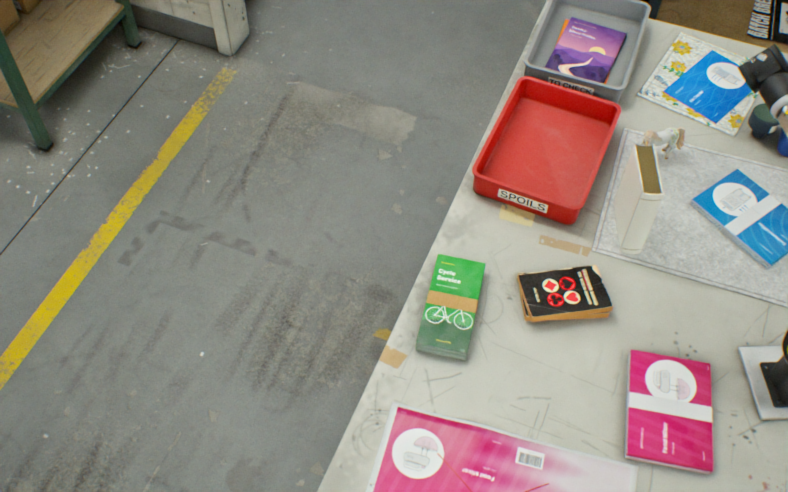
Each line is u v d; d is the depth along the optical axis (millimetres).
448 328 1611
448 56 3367
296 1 3577
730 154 1910
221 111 3192
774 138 1938
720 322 1650
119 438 2416
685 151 1913
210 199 2938
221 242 2827
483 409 1544
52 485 2336
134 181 2988
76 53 3063
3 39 2692
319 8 3548
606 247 1755
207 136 3116
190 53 3386
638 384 1550
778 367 1534
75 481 2342
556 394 1560
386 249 2806
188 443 2406
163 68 3335
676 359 1580
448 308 1637
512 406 1547
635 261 1734
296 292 2707
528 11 3529
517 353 1612
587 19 2185
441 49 3391
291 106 3205
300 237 2837
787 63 1460
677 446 1479
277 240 2831
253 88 3265
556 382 1575
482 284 1706
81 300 2694
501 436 1509
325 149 3074
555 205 1758
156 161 3042
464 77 3294
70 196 2949
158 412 2463
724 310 1666
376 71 3317
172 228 2863
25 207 2921
